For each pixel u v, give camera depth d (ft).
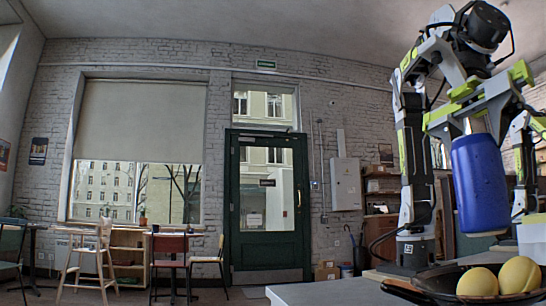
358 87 15.752
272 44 14.789
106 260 10.581
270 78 14.609
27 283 8.144
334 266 12.717
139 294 9.649
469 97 1.074
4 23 9.696
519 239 1.361
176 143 13.583
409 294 0.872
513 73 0.875
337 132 14.608
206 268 11.851
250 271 12.234
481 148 0.894
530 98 14.118
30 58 11.174
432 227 1.872
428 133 1.349
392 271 1.875
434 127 1.236
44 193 10.896
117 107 13.312
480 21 0.959
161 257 11.527
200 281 11.618
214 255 12.056
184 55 13.866
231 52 14.479
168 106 13.912
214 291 10.972
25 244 10.152
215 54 14.242
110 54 13.006
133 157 12.966
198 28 13.240
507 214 0.818
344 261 13.267
